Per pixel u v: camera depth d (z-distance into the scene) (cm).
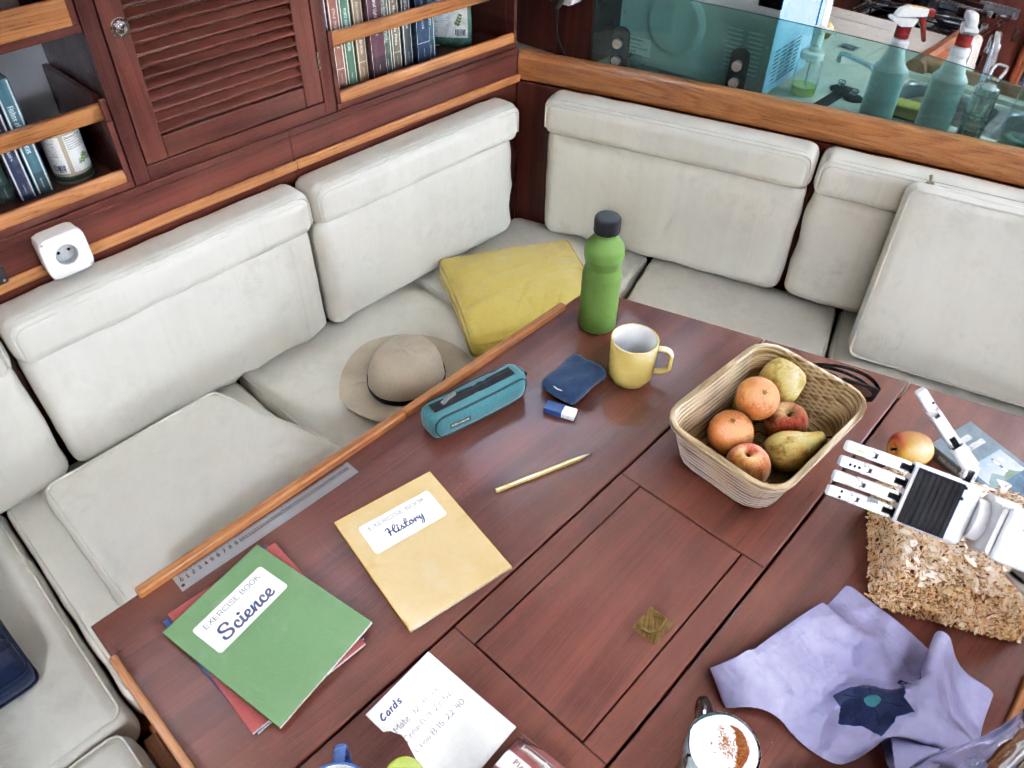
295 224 158.6
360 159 169.0
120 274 135.6
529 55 196.9
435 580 102.9
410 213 184.2
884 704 85.2
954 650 95.9
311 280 171.7
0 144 118.9
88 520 132.2
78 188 131.1
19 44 113.1
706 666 94.4
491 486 115.9
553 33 204.1
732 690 90.0
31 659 121.6
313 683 90.6
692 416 120.7
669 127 181.7
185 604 98.9
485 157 195.8
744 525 110.8
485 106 191.5
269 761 85.0
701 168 186.3
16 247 127.4
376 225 177.8
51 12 114.2
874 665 94.1
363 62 171.3
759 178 179.0
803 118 174.6
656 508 113.0
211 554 105.9
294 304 170.7
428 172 180.3
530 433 124.4
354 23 164.5
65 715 114.9
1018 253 151.7
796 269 191.1
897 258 163.4
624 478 117.3
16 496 140.8
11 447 135.2
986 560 95.8
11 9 110.3
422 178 180.4
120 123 131.0
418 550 106.5
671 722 89.0
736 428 115.7
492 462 119.6
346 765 76.6
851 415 119.2
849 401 120.6
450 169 188.8
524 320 178.8
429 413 120.5
